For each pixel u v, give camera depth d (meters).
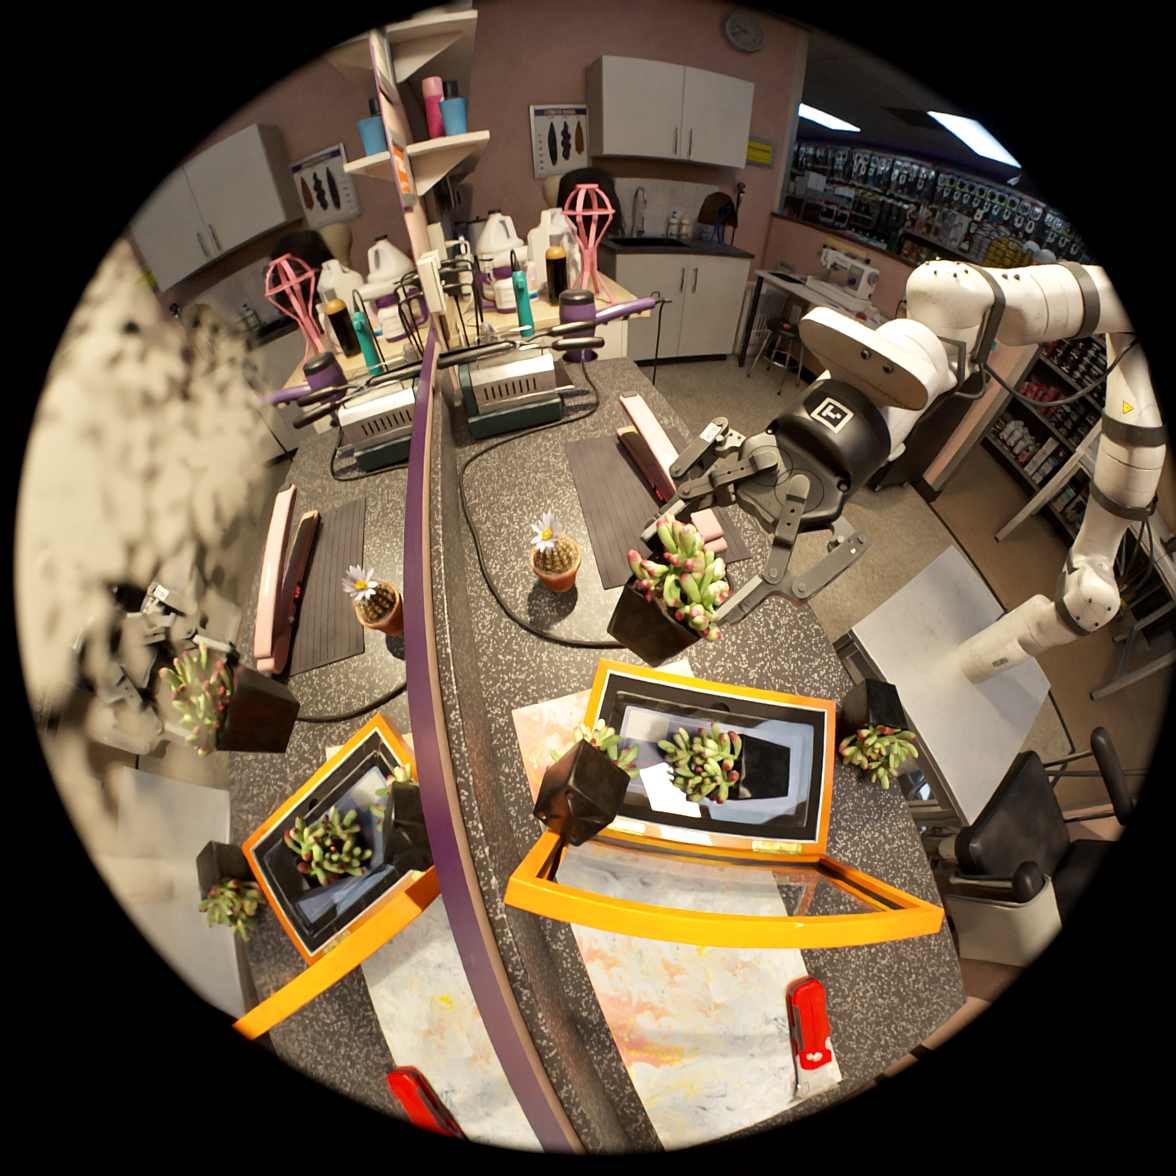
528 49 0.773
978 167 1.418
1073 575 0.273
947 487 1.791
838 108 1.714
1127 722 0.767
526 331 0.727
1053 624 0.303
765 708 0.348
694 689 0.360
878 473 1.602
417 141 0.611
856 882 0.188
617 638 0.255
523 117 1.138
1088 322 0.102
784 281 1.702
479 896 0.207
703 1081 0.141
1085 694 0.950
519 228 1.739
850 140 2.668
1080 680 1.000
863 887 0.177
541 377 0.569
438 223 0.710
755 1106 0.110
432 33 0.237
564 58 0.856
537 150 1.332
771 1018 0.178
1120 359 0.116
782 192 1.737
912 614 0.561
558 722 0.367
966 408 1.204
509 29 0.641
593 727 0.341
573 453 0.593
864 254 1.421
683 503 0.236
